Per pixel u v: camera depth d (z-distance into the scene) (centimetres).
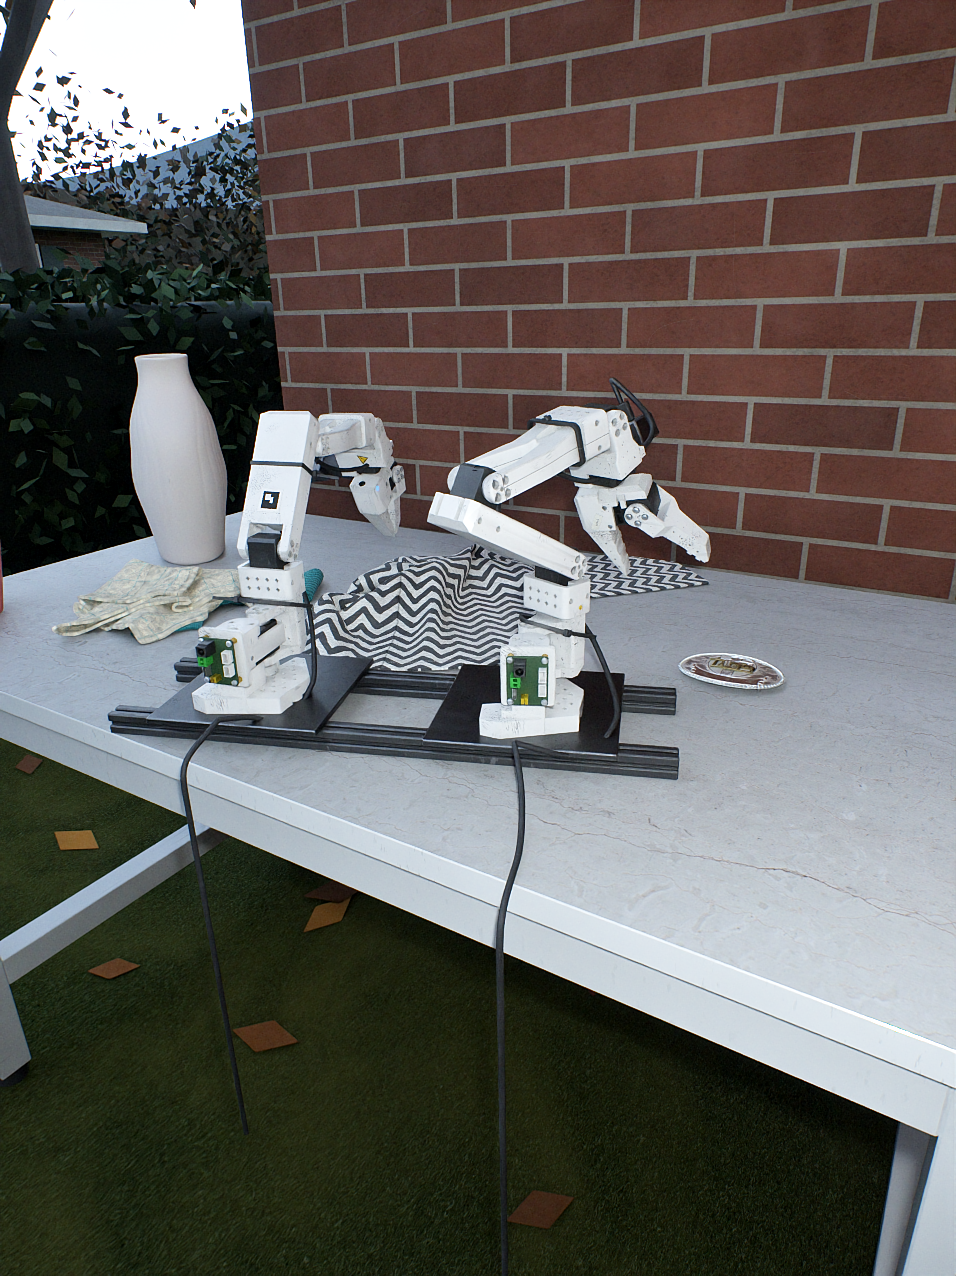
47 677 88.4
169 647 95.6
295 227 154.0
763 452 124.0
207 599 105.2
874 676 83.7
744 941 49.6
